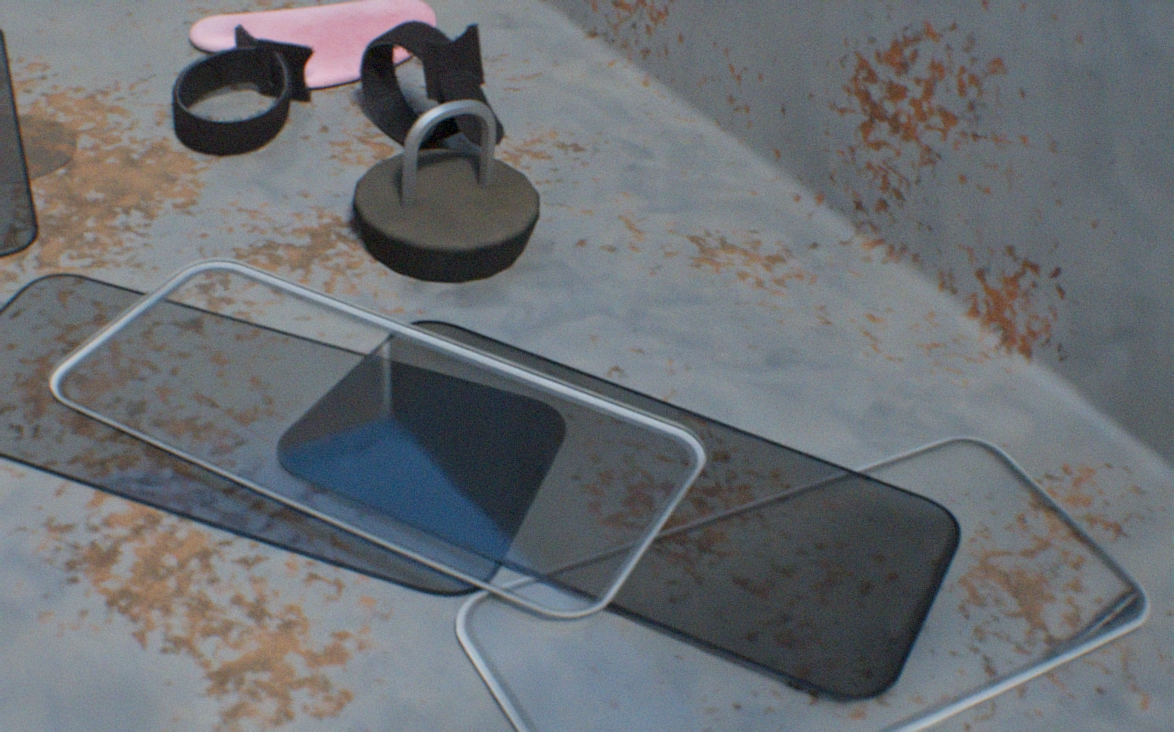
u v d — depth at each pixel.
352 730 0.289
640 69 0.506
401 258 0.401
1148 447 0.376
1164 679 0.319
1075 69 0.368
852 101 0.433
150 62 0.486
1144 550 0.351
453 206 0.409
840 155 0.442
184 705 0.289
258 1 0.528
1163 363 0.367
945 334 0.411
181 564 0.318
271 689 0.295
